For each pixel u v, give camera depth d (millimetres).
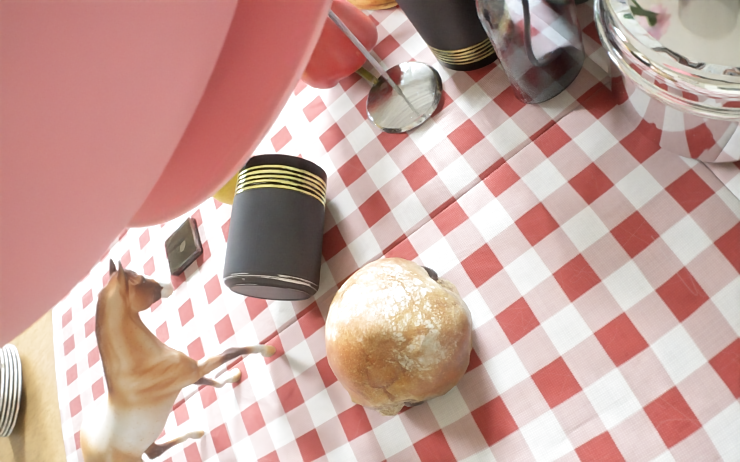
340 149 396
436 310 257
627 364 229
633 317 236
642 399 217
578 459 224
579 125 288
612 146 271
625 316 239
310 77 380
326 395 331
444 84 358
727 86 164
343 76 375
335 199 382
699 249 225
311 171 343
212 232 457
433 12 289
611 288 249
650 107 219
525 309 274
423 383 254
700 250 225
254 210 322
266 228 316
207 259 449
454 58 337
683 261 229
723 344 201
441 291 270
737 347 196
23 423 617
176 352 294
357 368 261
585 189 274
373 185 365
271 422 350
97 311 259
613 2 204
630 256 248
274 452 339
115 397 274
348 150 391
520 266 284
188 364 296
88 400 493
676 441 197
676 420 202
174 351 295
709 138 205
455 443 269
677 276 228
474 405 271
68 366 535
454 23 297
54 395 570
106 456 268
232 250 321
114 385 272
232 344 397
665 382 213
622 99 249
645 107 224
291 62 53
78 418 491
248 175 336
